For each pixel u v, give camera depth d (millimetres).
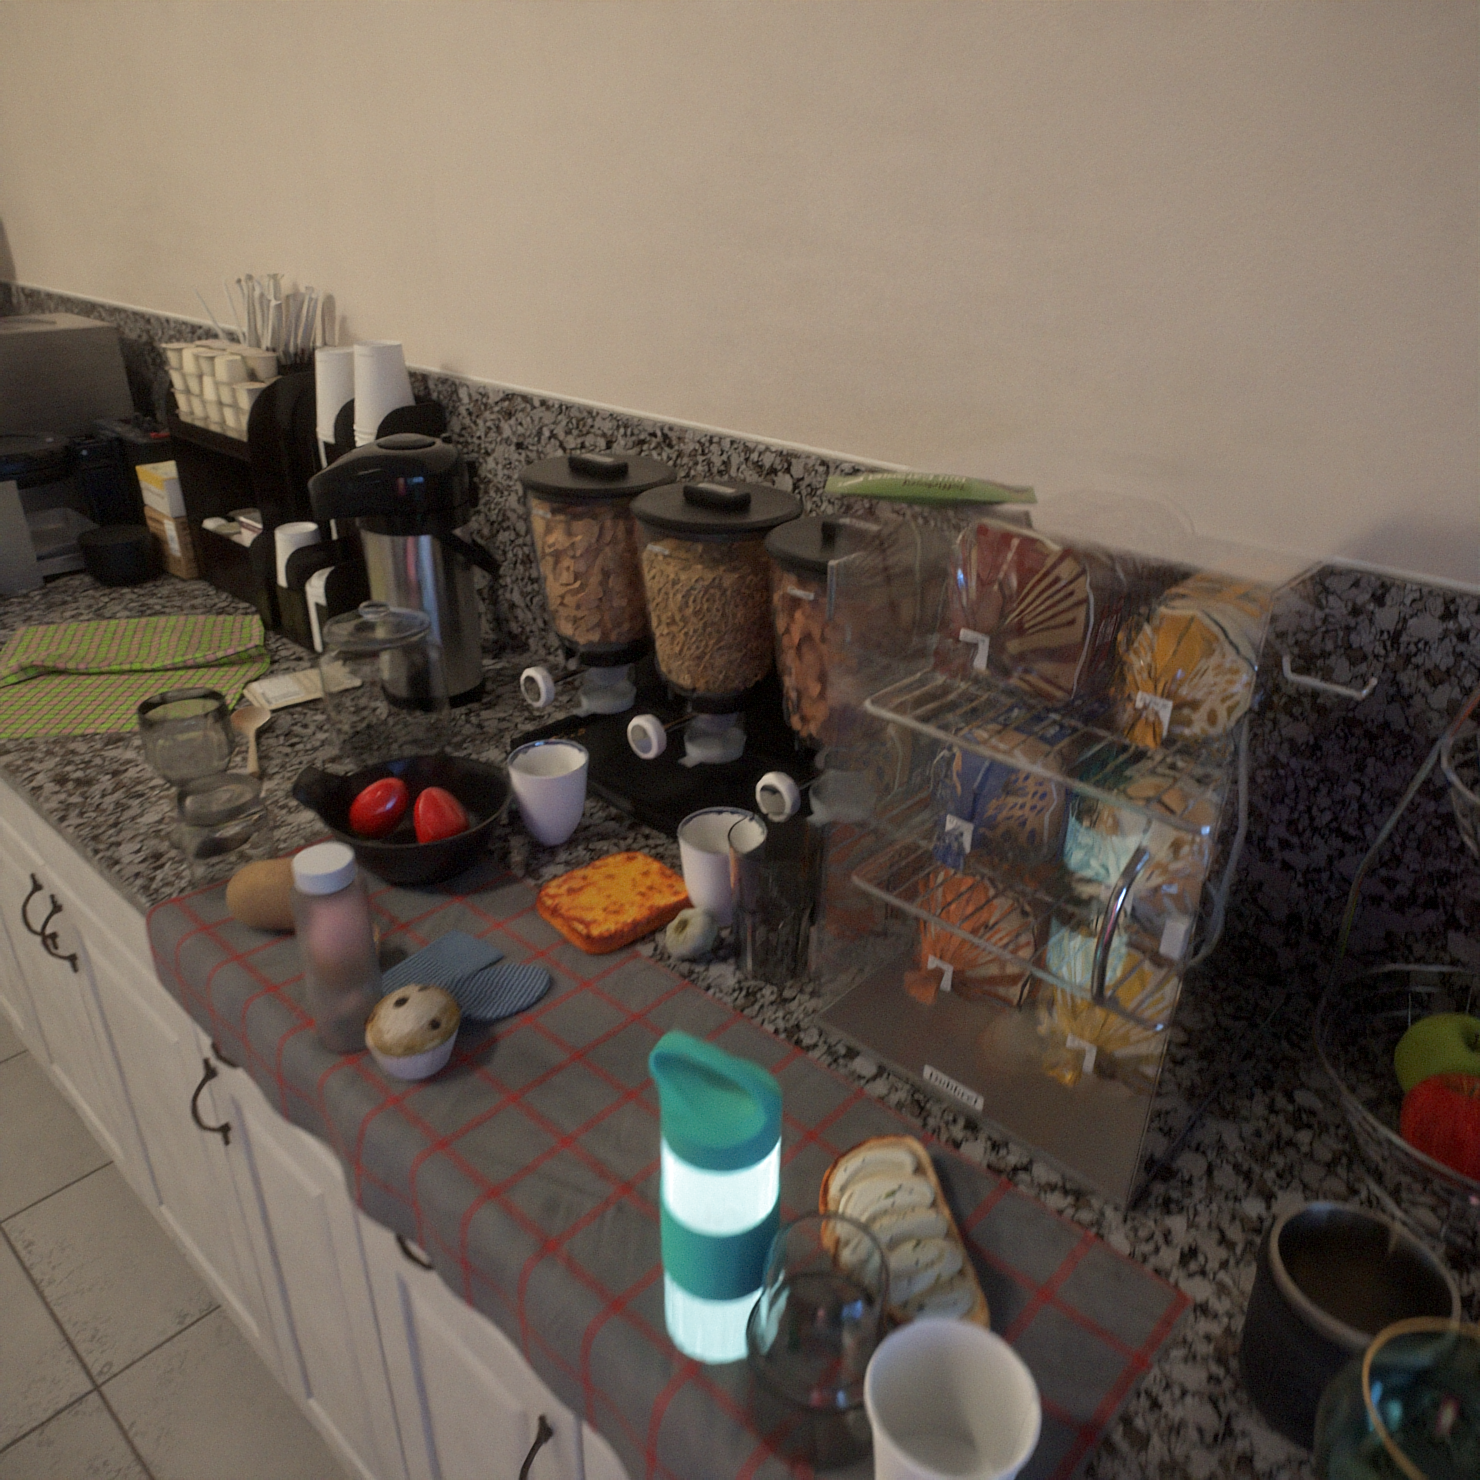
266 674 1533
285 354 1650
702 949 979
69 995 1584
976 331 1006
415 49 1390
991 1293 705
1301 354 836
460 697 1445
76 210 2218
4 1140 1975
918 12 948
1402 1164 803
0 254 2576
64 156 2175
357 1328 1119
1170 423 917
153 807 1216
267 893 994
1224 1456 618
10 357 1975
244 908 997
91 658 1561
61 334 2020
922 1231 717
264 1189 1192
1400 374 798
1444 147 739
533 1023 919
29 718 1398
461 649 1425
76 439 2091
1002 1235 743
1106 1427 631
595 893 1051
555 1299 699
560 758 1173
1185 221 860
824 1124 827
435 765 1179
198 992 996
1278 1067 889
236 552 1737
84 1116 1823
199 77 1750
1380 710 862
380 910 1054
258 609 1675
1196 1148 813
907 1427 616
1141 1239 743
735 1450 615
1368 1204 772
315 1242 1123
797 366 1153
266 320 1658
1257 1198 775
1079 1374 658
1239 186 828
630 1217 752
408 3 1372
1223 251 849
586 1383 692
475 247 1435
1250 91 803
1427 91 736
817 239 1087
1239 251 842
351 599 1544
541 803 1116
